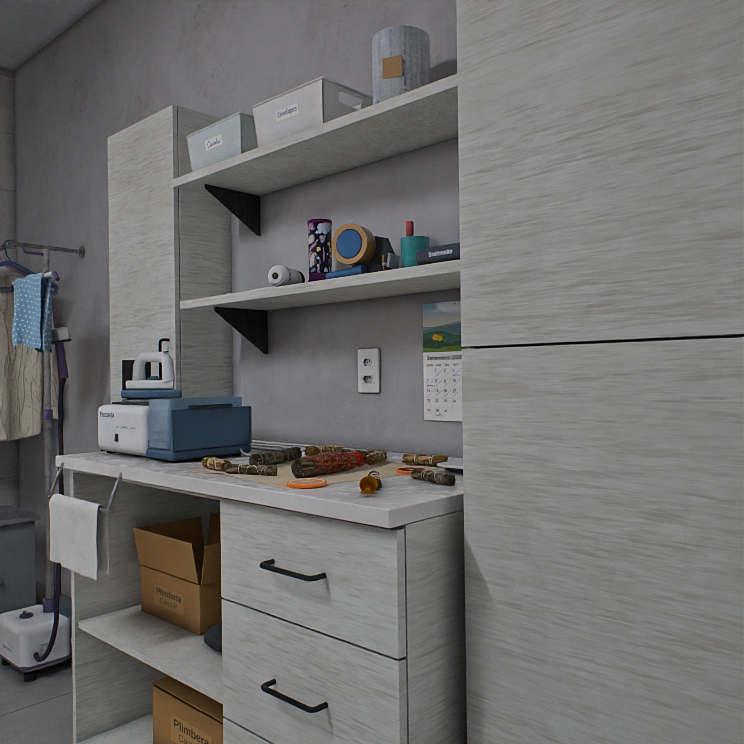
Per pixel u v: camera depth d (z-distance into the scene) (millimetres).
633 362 980
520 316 1102
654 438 960
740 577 888
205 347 2330
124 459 1816
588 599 1027
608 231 1003
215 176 2069
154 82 2750
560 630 1058
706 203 913
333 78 2063
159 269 2314
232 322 2177
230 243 2408
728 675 898
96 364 3100
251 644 1366
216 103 2466
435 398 1805
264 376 2292
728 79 894
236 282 2393
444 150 1787
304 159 1918
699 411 920
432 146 1813
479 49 1151
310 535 1247
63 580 3345
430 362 1816
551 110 1063
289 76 2198
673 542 944
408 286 1703
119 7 2938
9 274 3086
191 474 1518
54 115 3382
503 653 1127
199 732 1776
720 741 905
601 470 1013
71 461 1860
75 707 1944
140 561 2023
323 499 1195
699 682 922
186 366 2277
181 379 2264
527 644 1097
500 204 1126
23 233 3650
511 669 1117
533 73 1084
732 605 894
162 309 2303
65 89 3297
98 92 3071
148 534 1960
